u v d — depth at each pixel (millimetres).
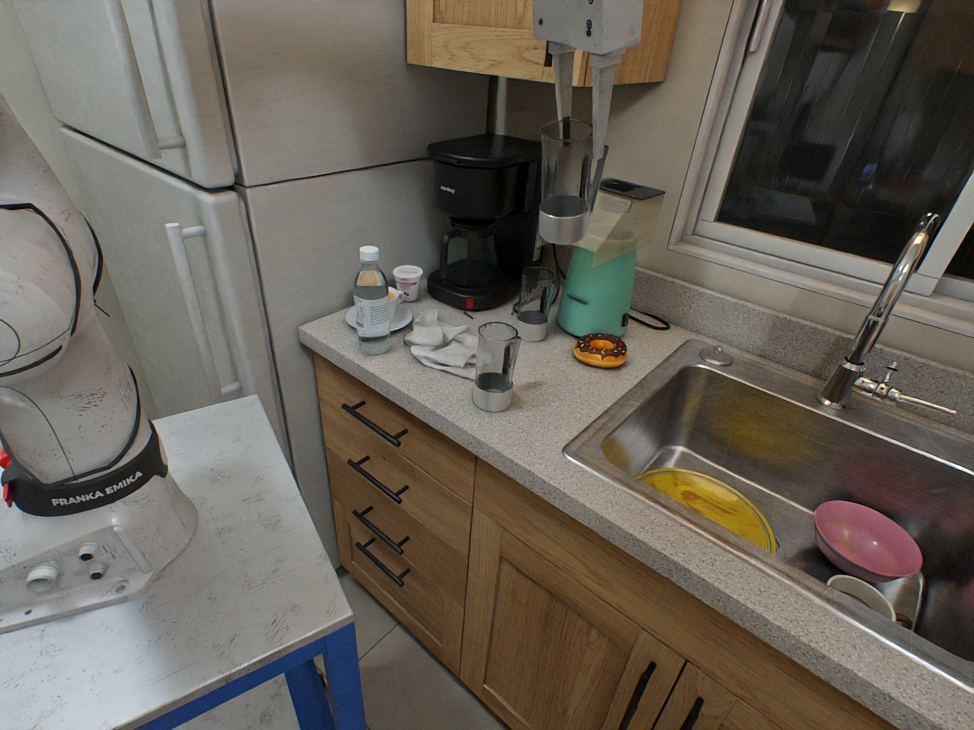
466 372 981
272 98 907
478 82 1250
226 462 735
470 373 978
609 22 520
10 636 523
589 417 906
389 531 1253
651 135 1108
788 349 1071
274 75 895
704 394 1088
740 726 740
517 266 1293
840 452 956
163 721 493
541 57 864
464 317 1186
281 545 626
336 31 945
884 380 924
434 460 1002
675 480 1055
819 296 1017
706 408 1095
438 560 1145
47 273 384
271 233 1004
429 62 1016
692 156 1072
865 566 917
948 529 881
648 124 1104
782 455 1025
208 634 534
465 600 1140
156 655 514
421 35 1004
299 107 949
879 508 945
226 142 881
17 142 411
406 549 1229
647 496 754
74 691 485
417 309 1206
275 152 948
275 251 1025
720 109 1043
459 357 1001
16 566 517
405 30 1049
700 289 1144
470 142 1152
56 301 380
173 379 1472
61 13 1003
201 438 773
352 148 1063
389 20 1014
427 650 1470
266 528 646
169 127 889
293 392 1199
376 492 1219
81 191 1361
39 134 1323
